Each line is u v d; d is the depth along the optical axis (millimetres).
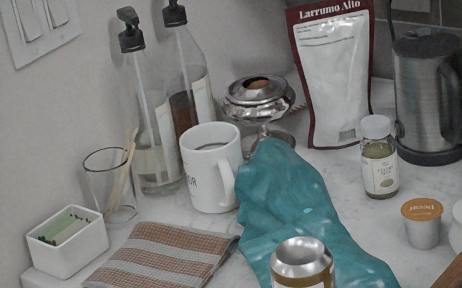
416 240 1131
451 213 1193
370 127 1200
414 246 1139
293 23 1304
